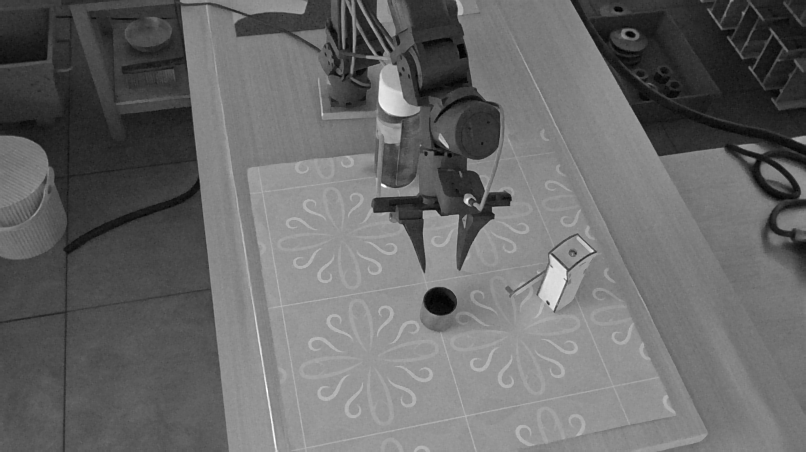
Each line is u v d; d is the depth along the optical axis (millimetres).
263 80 1238
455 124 836
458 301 1017
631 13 2961
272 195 1101
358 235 1069
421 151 937
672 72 2952
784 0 2822
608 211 1158
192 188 2394
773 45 2762
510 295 1001
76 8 2141
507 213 1110
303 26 1319
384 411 920
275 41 1295
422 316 985
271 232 1062
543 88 1308
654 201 1176
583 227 1104
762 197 1663
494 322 1002
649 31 3046
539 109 1241
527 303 1022
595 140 1244
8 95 2420
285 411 911
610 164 1215
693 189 1664
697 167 1703
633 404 947
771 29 2718
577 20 1743
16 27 2511
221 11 1331
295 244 1053
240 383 956
